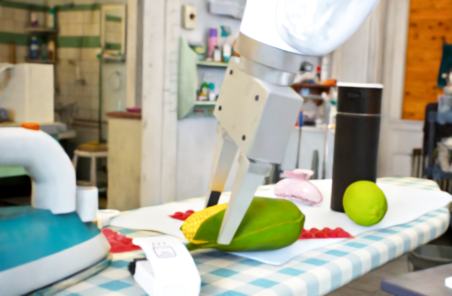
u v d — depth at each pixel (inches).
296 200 41.84
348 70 234.96
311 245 30.20
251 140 23.89
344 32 22.48
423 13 221.03
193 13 142.26
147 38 139.66
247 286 23.90
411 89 225.48
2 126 79.24
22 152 21.59
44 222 22.30
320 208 39.49
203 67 148.76
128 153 152.99
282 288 24.02
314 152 133.94
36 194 22.95
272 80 24.52
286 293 23.94
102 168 220.63
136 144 151.23
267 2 23.26
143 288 23.14
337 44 22.73
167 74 137.93
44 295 21.59
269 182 131.68
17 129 21.84
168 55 137.59
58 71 231.54
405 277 26.84
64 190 23.08
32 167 22.36
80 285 23.16
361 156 37.47
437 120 173.52
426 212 39.68
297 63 24.29
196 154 149.87
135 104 210.34
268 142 24.12
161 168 140.43
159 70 138.33
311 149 171.68
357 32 231.80
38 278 21.45
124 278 24.19
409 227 35.38
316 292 25.75
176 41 139.21
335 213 38.03
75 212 24.16
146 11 139.24
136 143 151.21
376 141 37.88
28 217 21.81
